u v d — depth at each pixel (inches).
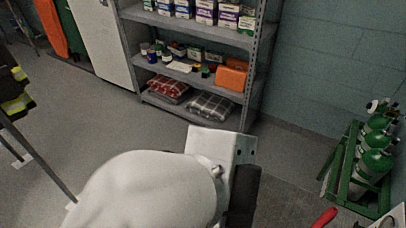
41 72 115.10
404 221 17.75
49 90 103.98
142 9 71.90
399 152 42.71
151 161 6.07
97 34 86.09
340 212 26.53
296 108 77.16
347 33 56.13
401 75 55.56
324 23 57.44
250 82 60.51
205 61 79.45
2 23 132.41
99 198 5.39
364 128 47.77
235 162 9.31
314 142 80.41
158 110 93.39
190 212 6.01
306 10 57.80
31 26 142.00
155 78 90.23
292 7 59.08
